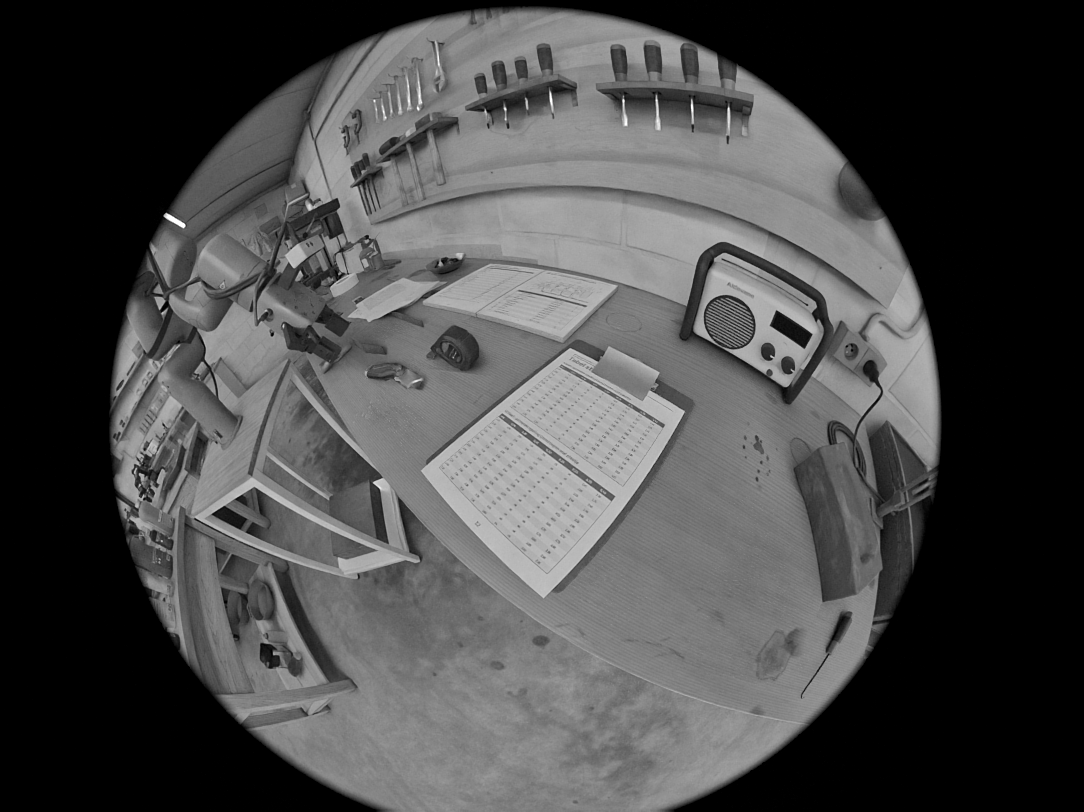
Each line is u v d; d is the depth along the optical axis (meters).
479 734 0.489
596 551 0.234
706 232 0.343
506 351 0.439
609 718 0.501
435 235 0.852
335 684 0.496
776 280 0.294
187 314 0.110
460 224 0.740
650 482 0.273
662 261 0.469
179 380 0.196
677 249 0.420
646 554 0.225
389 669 0.685
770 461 0.252
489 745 0.446
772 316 0.254
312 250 0.204
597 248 0.552
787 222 0.179
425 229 0.849
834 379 0.283
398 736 0.426
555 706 0.580
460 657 0.755
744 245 0.301
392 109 0.310
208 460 0.354
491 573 0.234
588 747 0.408
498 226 0.669
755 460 0.259
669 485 0.266
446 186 0.578
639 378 0.352
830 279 0.185
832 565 0.115
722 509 0.234
